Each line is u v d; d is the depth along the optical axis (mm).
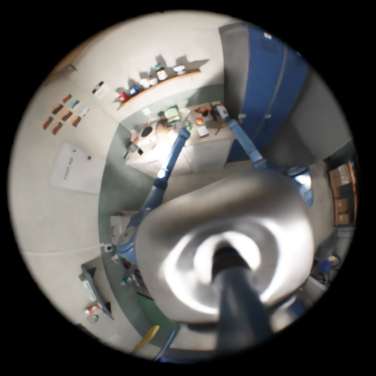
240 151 1149
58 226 251
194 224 92
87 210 529
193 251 93
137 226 243
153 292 78
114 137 863
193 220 95
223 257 70
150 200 419
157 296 73
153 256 90
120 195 929
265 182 85
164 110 896
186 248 88
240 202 85
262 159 474
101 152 707
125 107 735
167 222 107
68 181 332
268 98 346
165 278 76
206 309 50
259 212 71
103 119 668
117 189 897
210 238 96
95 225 571
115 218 634
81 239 405
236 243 85
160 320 412
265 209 70
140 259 99
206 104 826
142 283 638
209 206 98
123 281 542
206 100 784
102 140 705
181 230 94
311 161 355
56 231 223
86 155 467
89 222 522
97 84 330
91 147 589
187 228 93
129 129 1082
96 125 600
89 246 449
